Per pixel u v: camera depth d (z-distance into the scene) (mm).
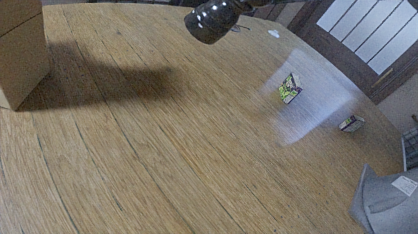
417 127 1027
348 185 453
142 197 262
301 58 995
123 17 577
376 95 1267
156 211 256
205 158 349
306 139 507
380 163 618
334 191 417
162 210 260
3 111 242
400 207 326
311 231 321
